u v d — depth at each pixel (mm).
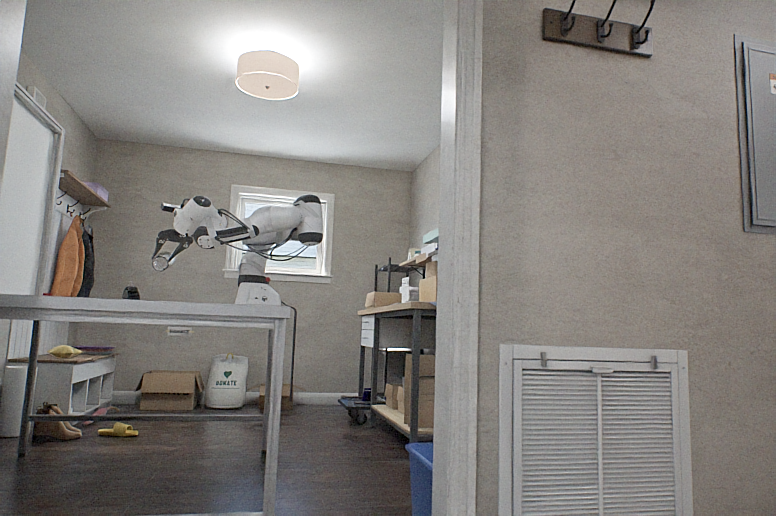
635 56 1630
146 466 2747
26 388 2879
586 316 1486
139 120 4611
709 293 1591
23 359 3549
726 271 1615
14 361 3535
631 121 1598
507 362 1409
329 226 5502
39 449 3027
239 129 4737
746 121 1694
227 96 4067
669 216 1590
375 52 3350
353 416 4490
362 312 4541
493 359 1407
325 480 2608
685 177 1620
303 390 4921
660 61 1650
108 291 4956
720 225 1630
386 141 4905
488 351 1406
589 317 1488
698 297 1580
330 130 4684
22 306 1389
